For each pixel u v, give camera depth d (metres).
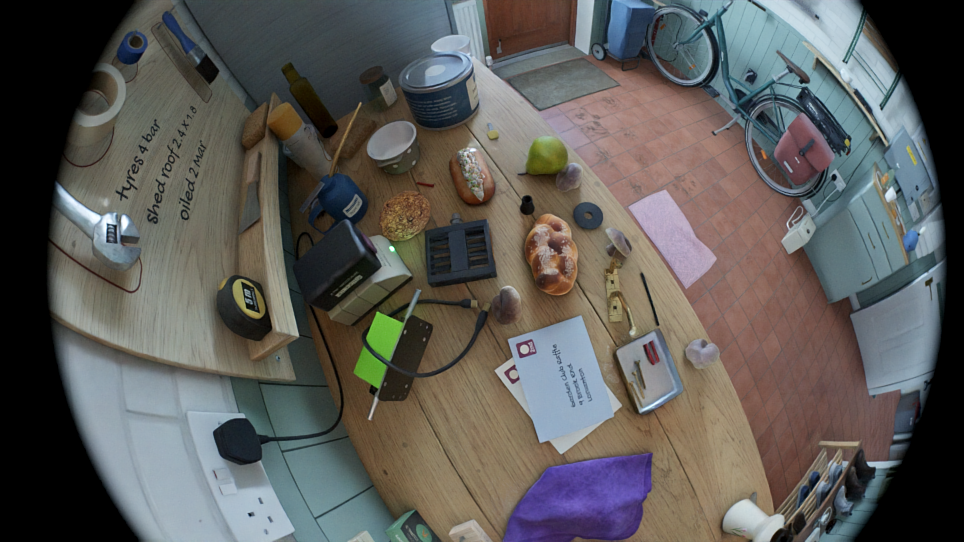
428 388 0.411
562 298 0.439
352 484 0.319
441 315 0.448
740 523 0.213
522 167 0.528
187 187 0.229
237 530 0.099
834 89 0.596
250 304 0.249
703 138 1.609
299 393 0.343
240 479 0.150
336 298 0.377
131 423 0.058
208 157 0.287
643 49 2.040
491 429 0.383
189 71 0.212
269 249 0.299
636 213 1.450
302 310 0.467
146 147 0.137
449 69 0.503
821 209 1.182
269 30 0.369
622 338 0.409
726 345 1.162
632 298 0.427
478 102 0.586
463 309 0.448
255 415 0.235
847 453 0.581
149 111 0.130
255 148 0.409
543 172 0.491
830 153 0.702
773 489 0.771
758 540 0.146
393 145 0.571
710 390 0.359
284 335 0.267
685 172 1.521
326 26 0.458
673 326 0.404
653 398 0.370
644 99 1.766
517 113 0.581
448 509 0.341
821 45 0.480
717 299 1.249
